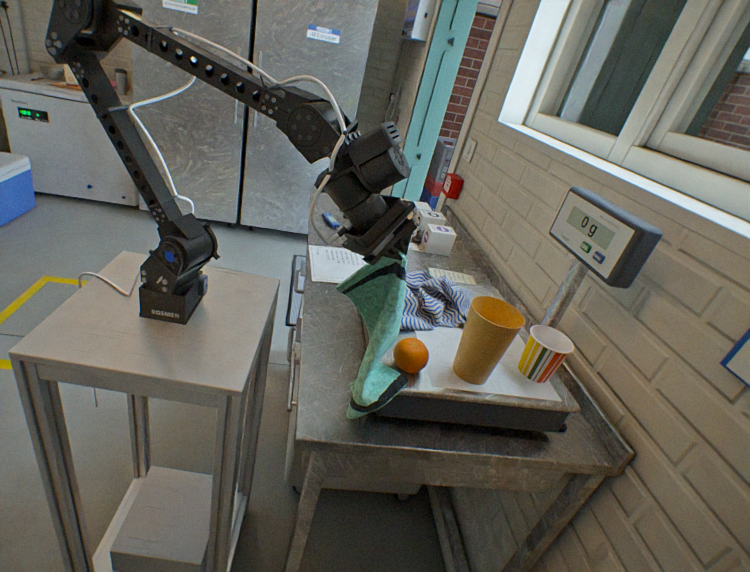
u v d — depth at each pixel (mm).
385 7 3149
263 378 1056
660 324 717
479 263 1386
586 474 776
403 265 603
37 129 2881
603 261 719
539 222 1112
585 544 807
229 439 702
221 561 896
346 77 2601
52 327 691
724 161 768
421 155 2724
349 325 959
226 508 800
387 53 3305
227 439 713
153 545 1041
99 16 576
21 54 3138
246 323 793
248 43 2488
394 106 3096
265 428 1688
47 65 3250
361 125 3573
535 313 1071
